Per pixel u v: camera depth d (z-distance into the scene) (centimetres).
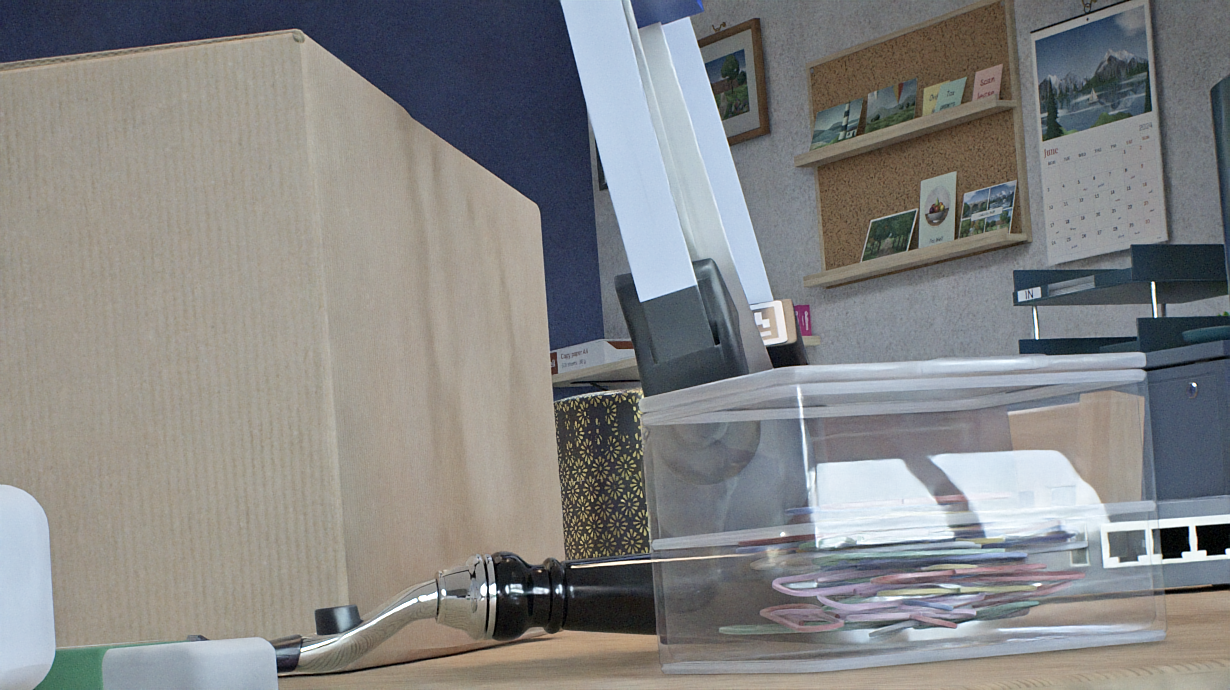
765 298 69.0
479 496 76.0
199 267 60.5
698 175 66.1
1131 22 460.8
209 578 60.3
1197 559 81.9
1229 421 362.9
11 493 32.5
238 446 60.3
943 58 505.7
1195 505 82.0
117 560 60.8
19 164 61.4
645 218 58.4
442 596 50.2
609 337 615.1
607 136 58.8
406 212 69.5
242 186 60.3
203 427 60.4
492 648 77.1
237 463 60.3
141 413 60.7
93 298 61.0
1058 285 400.3
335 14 587.2
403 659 65.1
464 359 75.4
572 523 108.2
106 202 61.0
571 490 108.1
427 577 68.5
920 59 511.6
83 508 61.0
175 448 60.6
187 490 60.5
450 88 600.5
